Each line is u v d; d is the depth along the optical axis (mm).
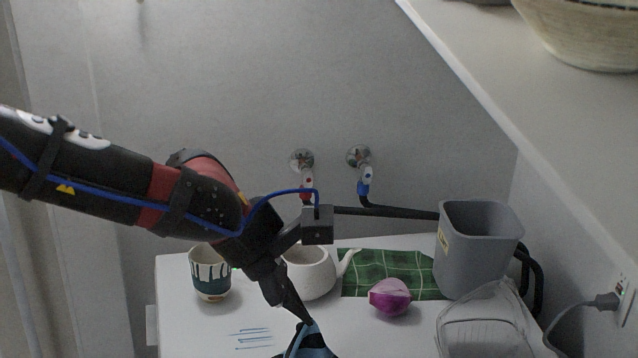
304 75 1521
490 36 965
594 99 820
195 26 1432
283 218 1715
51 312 1775
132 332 1809
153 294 1787
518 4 847
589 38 818
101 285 1678
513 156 1707
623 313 1341
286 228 1153
